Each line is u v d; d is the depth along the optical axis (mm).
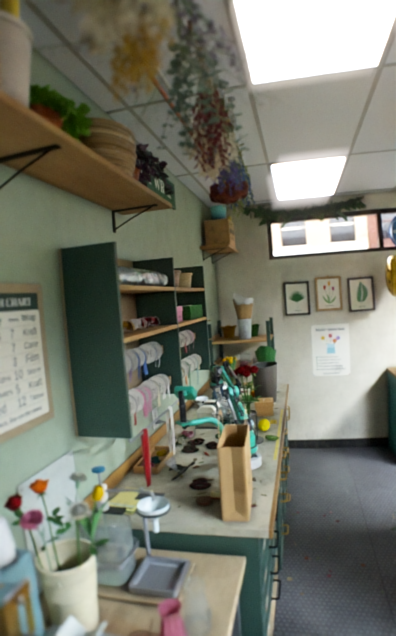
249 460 1612
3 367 1162
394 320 4069
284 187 3672
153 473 1920
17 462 1193
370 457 3909
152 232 2553
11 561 813
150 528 1470
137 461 2068
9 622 773
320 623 1896
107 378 1482
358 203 3963
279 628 1890
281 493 2415
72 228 1613
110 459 1799
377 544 2495
